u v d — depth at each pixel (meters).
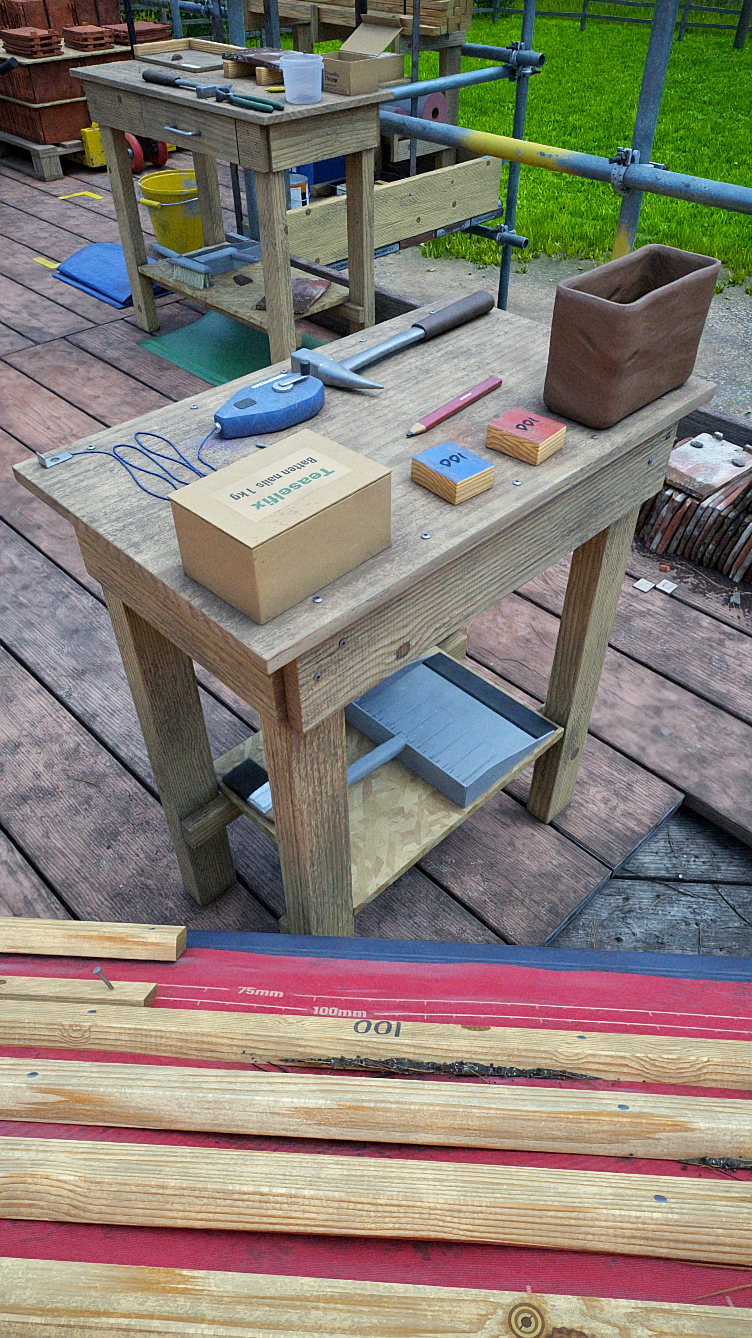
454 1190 0.479
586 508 0.939
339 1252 0.474
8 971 0.817
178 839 1.252
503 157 2.219
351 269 2.601
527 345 1.067
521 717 1.314
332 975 0.831
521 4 29.663
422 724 1.305
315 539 0.675
